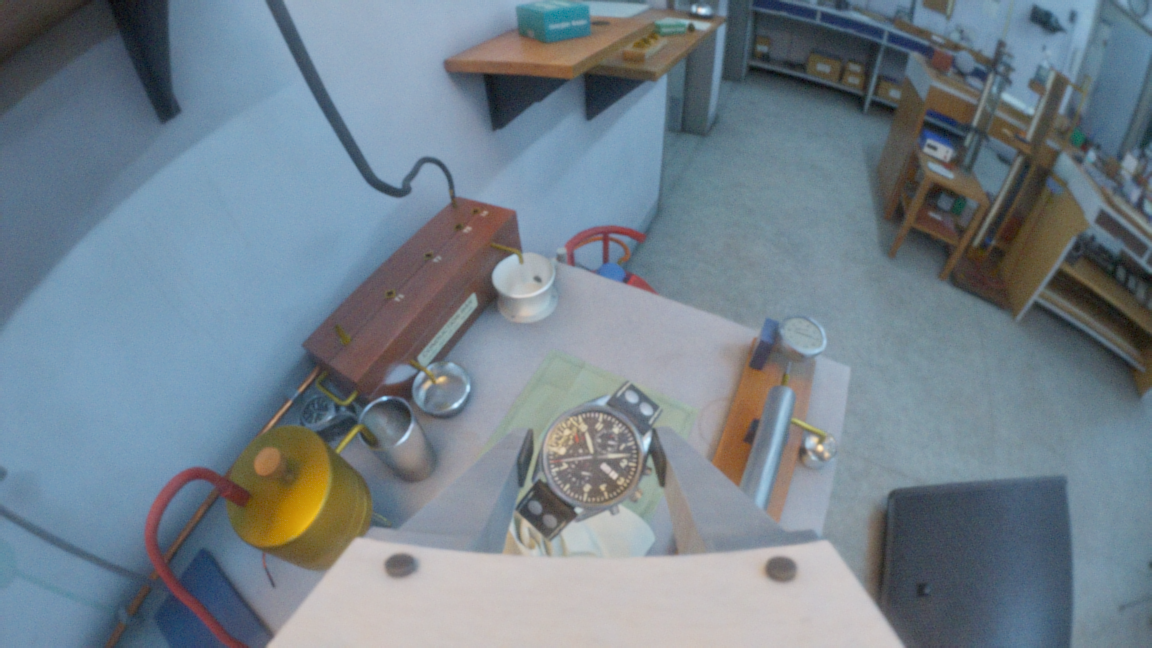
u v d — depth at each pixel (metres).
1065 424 0.958
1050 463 0.895
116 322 0.306
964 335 1.341
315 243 0.510
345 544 0.316
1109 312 1.059
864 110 2.736
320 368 0.504
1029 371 1.159
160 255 0.333
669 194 2.089
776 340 0.453
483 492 0.127
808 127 2.560
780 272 1.674
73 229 0.240
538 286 0.630
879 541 0.955
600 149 1.180
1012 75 1.891
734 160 2.278
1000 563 0.581
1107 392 0.945
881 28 2.161
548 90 0.635
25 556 0.211
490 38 0.635
